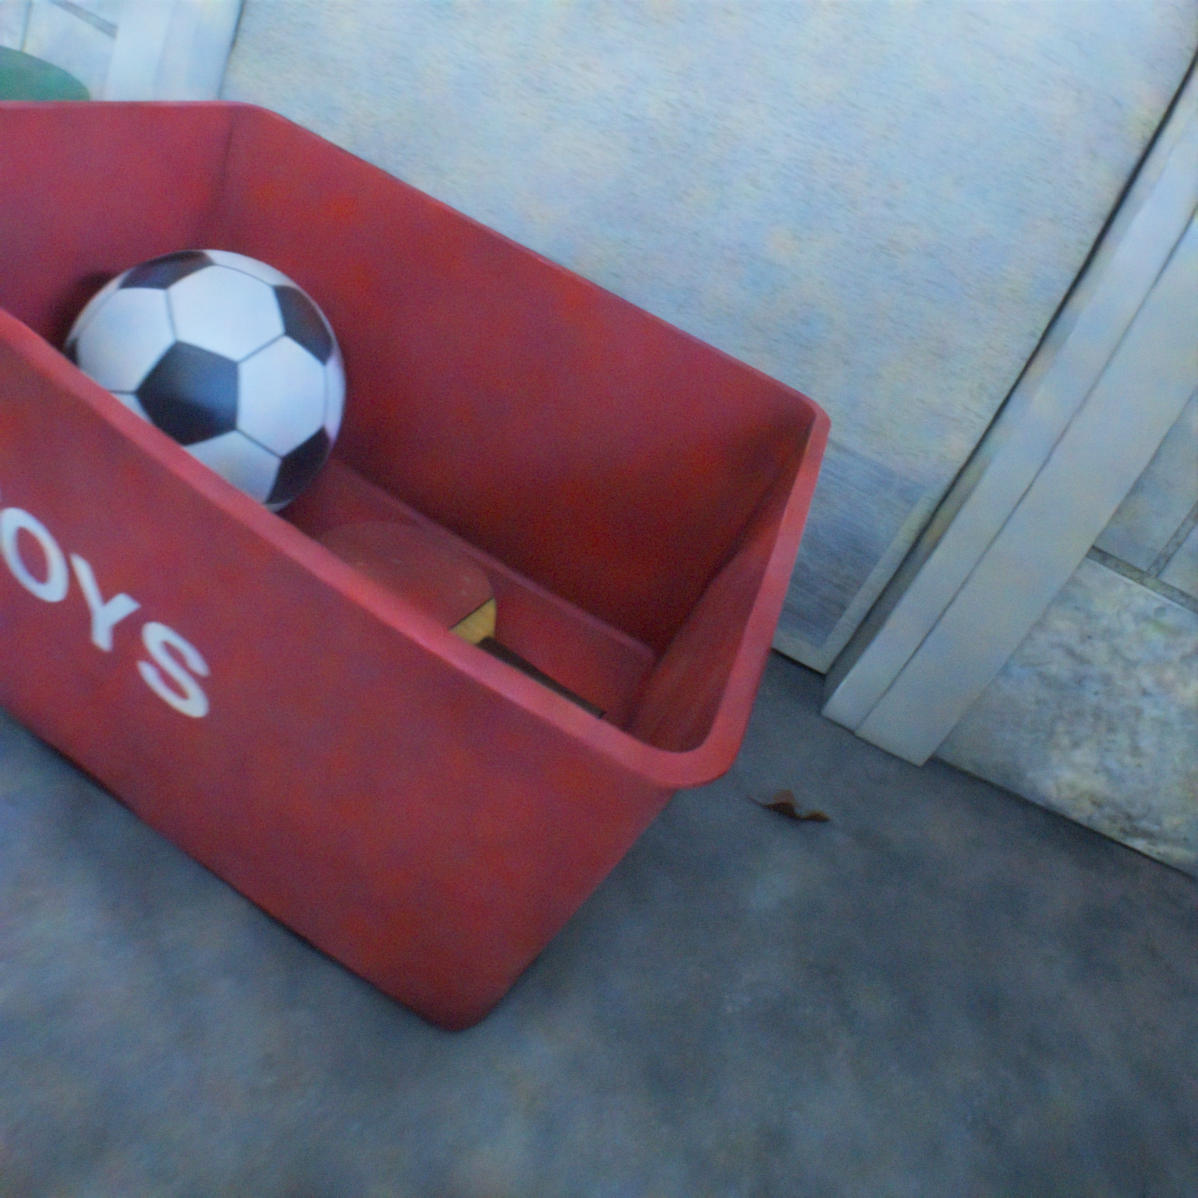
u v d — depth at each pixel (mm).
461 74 622
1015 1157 350
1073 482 528
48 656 312
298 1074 275
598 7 585
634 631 603
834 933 437
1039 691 582
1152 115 509
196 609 267
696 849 459
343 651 249
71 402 259
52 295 487
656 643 598
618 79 593
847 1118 340
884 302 581
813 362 603
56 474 273
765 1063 351
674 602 591
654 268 617
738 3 561
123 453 257
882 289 579
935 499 602
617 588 600
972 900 496
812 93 562
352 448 633
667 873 435
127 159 505
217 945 302
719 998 374
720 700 260
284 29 653
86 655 301
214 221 615
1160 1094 408
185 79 642
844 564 629
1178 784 570
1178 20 492
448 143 637
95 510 271
